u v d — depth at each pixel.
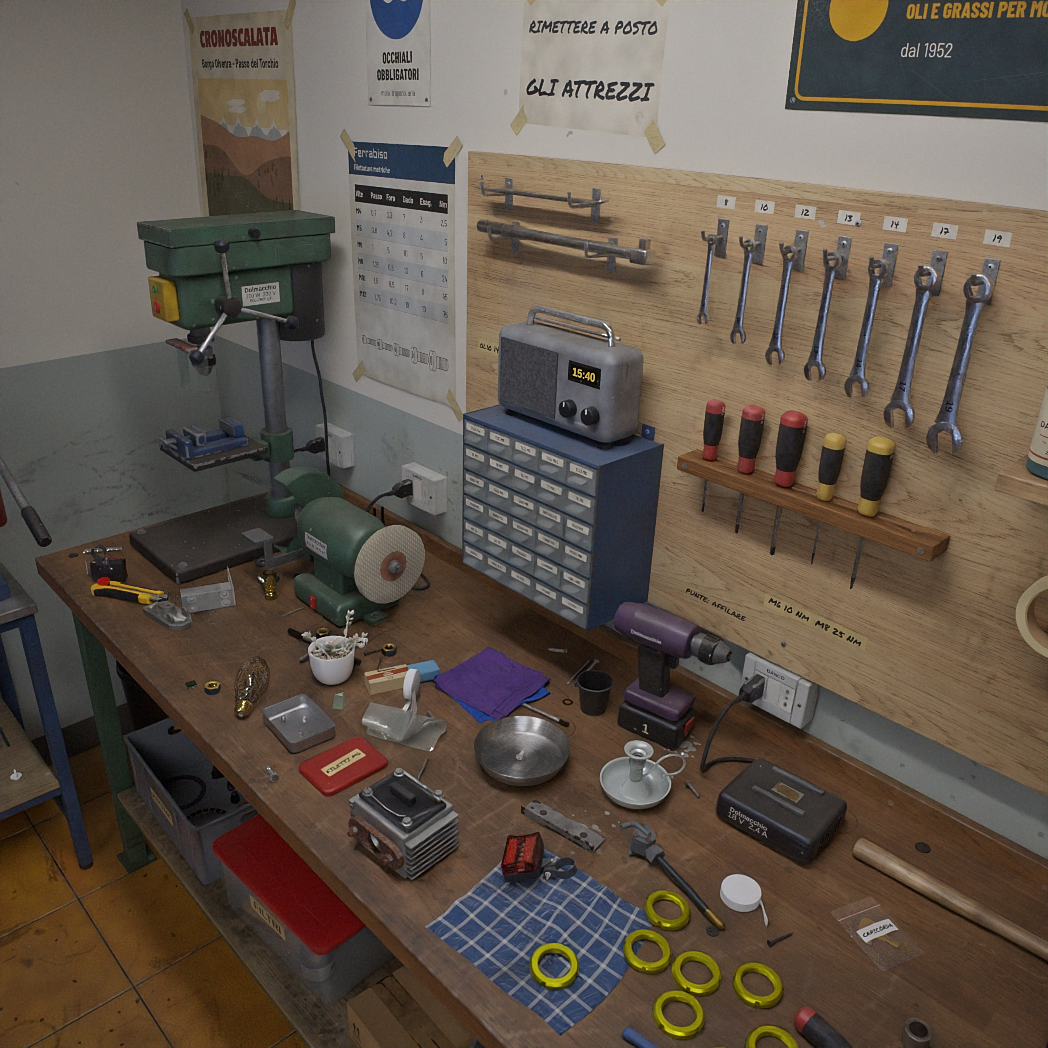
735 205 1.241
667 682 1.453
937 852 1.255
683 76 1.274
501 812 1.309
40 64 2.059
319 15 1.835
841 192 1.127
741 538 1.391
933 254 1.065
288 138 2.034
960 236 1.038
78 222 2.238
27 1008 1.947
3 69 2.011
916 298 1.069
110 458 2.501
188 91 2.314
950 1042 0.989
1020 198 1.005
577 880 1.196
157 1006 1.971
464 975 1.059
